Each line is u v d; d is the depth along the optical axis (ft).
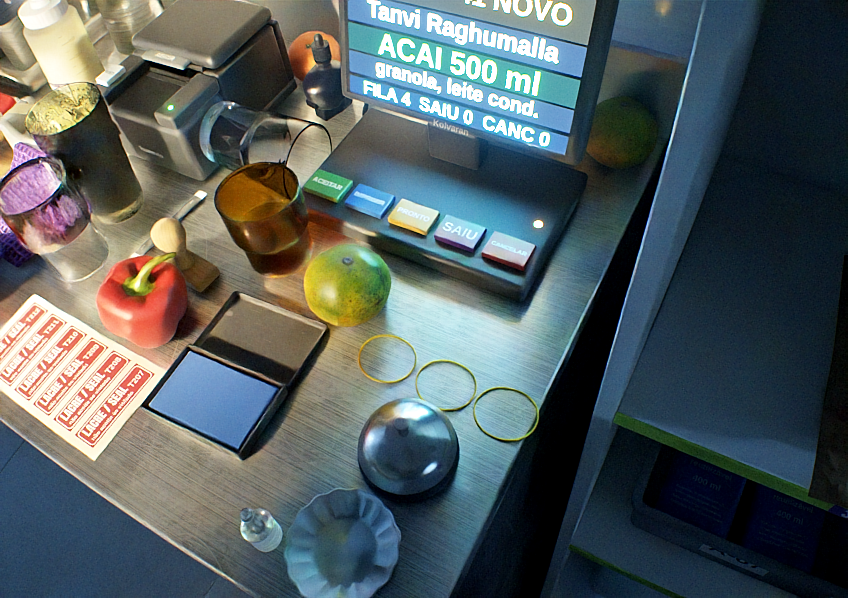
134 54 2.479
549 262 2.127
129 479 1.808
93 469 1.833
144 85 2.438
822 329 1.894
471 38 1.943
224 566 1.648
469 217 2.148
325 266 1.920
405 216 2.140
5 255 2.349
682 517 2.789
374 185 2.266
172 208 2.422
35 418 1.945
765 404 1.776
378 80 2.194
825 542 2.728
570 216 2.234
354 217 2.186
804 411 1.752
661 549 2.816
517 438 1.775
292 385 1.926
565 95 1.903
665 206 1.167
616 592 3.714
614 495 2.974
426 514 1.685
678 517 2.794
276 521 1.707
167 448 1.855
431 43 2.016
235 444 1.794
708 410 1.783
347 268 1.915
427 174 2.278
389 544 1.611
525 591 4.285
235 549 1.672
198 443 1.856
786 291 1.983
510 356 1.934
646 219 2.735
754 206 2.192
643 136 2.201
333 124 2.625
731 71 0.982
